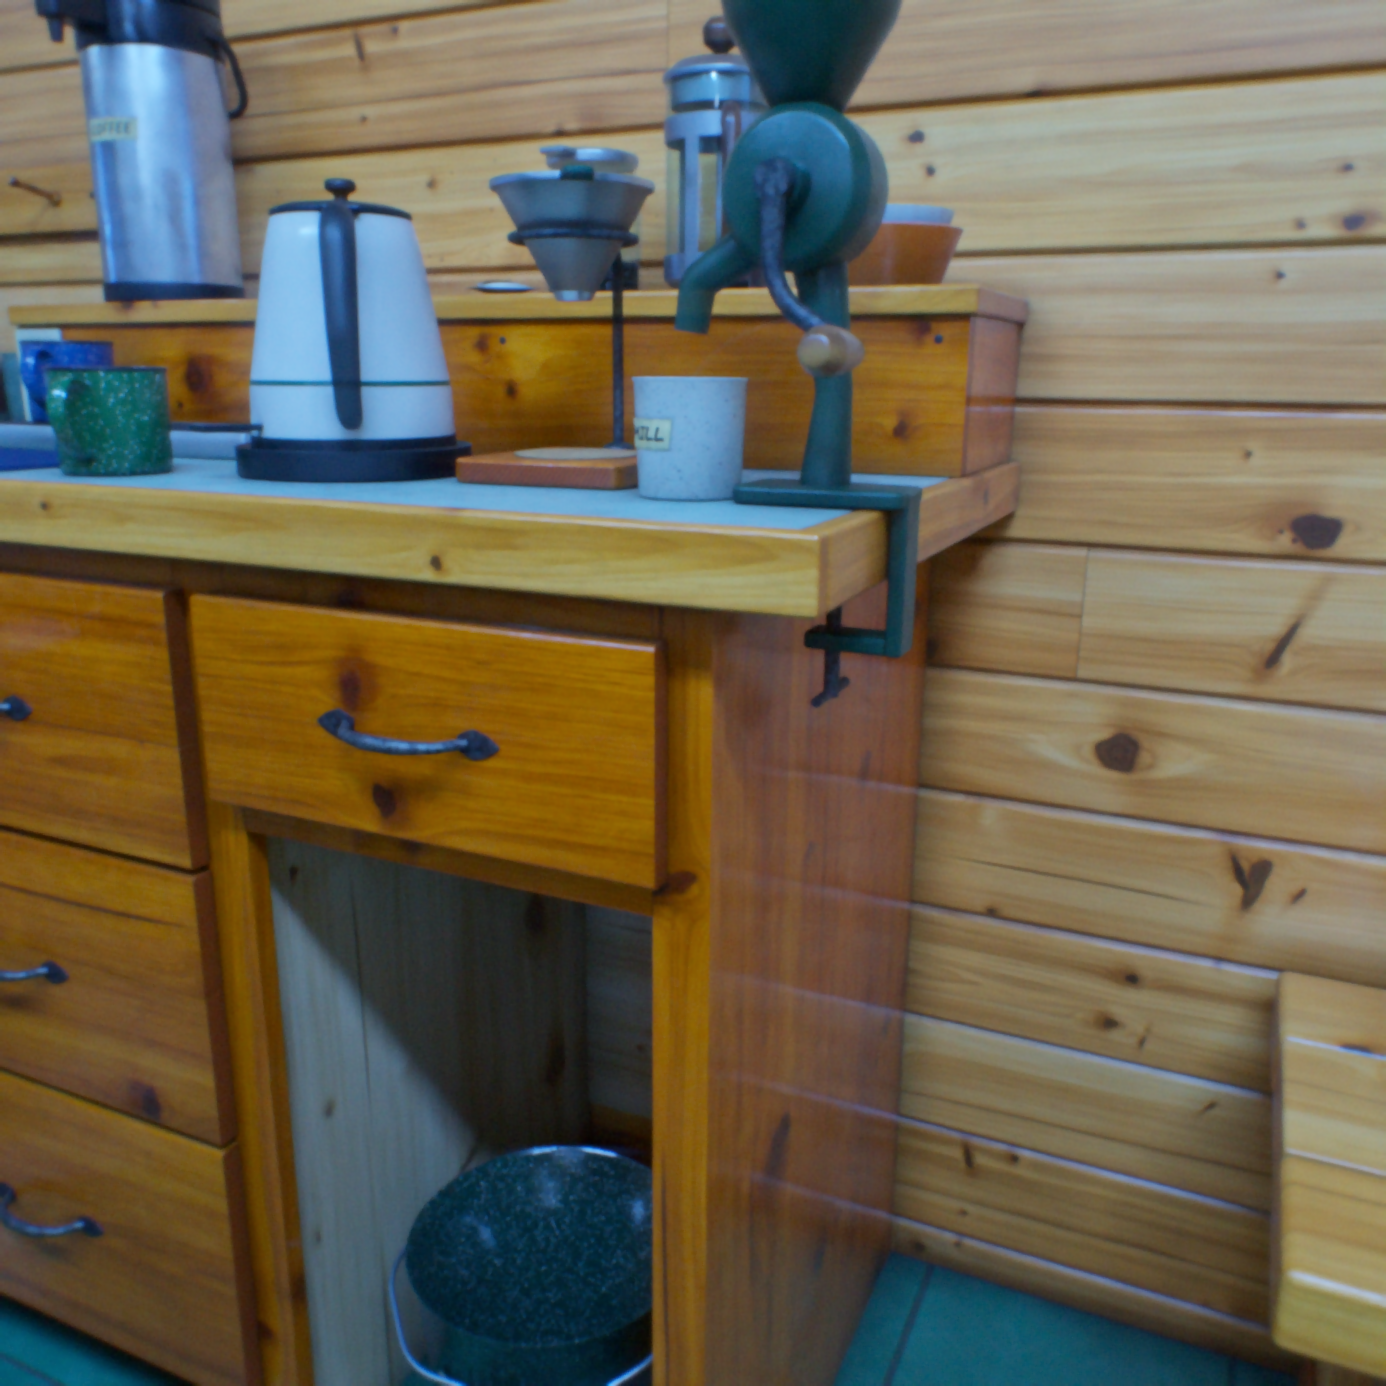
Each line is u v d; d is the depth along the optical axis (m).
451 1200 1.130
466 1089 1.260
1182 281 1.045
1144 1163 1.245
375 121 1.344
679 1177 0.810
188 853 0.912
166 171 1.253
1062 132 1.057
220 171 1.296
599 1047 1.497
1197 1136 1.215
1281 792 1.107
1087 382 1.095
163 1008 0.967
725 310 0.995
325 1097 1.053
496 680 0.754
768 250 0.684
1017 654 1.180
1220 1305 1.246
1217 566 1.085
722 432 0.767
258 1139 0.987
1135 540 1.109
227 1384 1.049
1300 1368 1.182
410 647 0.777
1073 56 1.040
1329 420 1.022
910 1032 1.325
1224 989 1.170
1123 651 1.137
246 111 1.414
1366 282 0.988
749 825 0.810
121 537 0.844
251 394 0.914
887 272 0.989
